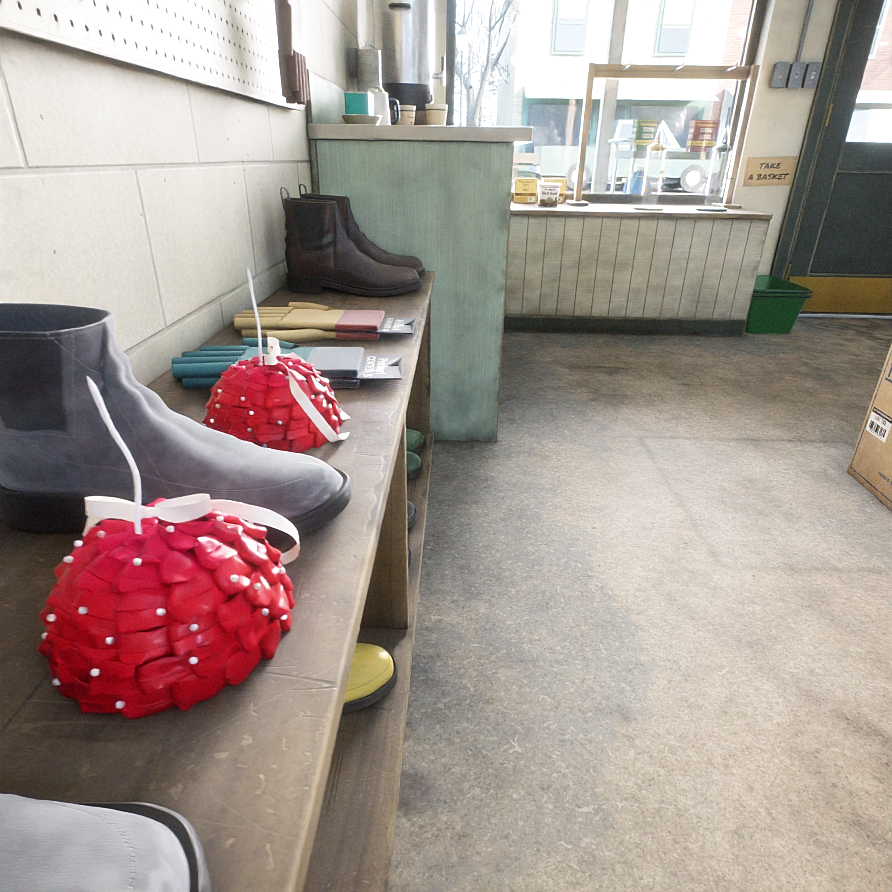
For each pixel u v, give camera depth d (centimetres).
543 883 76.3
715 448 192.0
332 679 34.3
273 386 58.6
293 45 110.0
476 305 174.4
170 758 29.7
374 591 99.1
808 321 346.4
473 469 176.7
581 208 301.4
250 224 114.9
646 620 120.0
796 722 98.7
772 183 326.0
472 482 169.7
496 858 78.9
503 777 89.2
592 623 119.0
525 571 133.6
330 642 36.9
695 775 89.9
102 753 29.9
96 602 31.4
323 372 75.4
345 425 66.5
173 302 84.5
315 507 46.3
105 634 31.0
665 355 282.2
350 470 57.1
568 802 85.9
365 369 79.3
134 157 73.5
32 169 56.1
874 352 291.8
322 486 46.7
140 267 75.5
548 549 141.2
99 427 43.7
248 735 31.0
